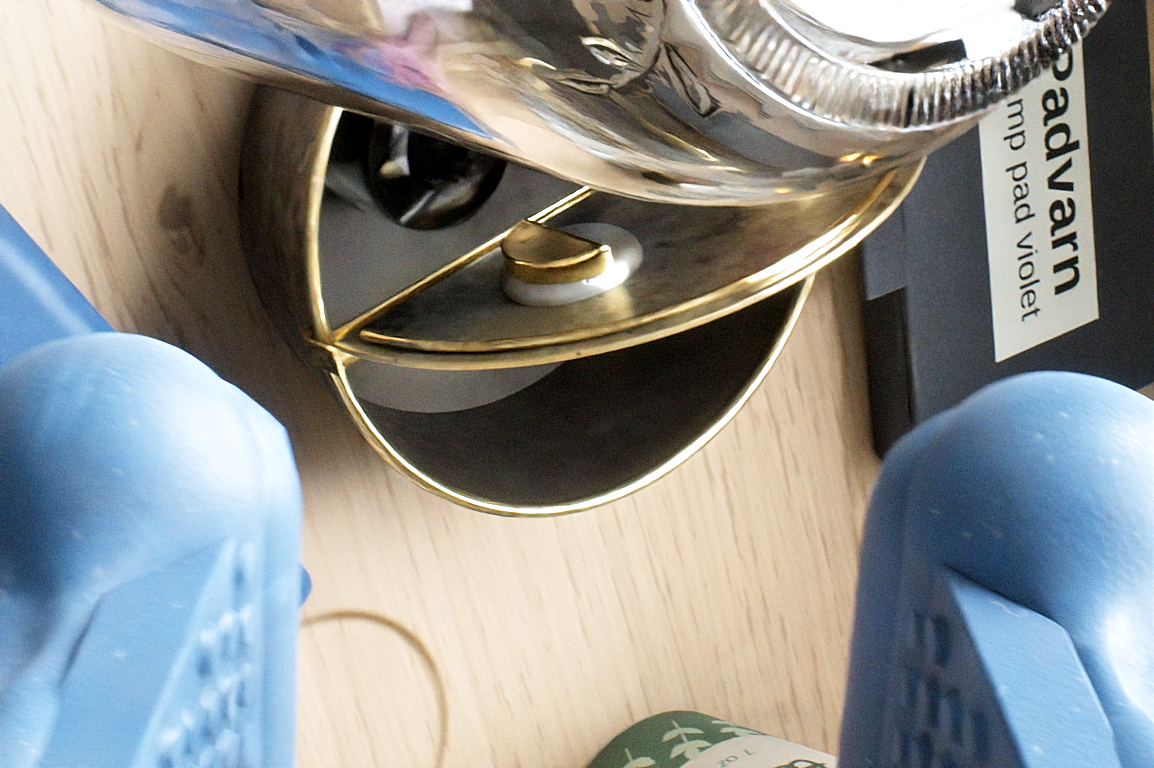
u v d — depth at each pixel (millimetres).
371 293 508
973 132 575
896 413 584
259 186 478
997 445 164
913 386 577
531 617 544
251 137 484
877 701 173
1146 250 614
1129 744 150
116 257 477
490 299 459
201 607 157
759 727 586
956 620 161
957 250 578
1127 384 616
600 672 557
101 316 429
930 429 172
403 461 474
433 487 478
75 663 151
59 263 470
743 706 582
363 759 524
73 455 159
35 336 415
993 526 162
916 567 167
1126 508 162
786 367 576
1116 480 162
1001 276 586
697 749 547
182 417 161
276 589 169
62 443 159
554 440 518
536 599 544
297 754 515
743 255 453
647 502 558
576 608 551
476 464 504
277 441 169
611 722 560
